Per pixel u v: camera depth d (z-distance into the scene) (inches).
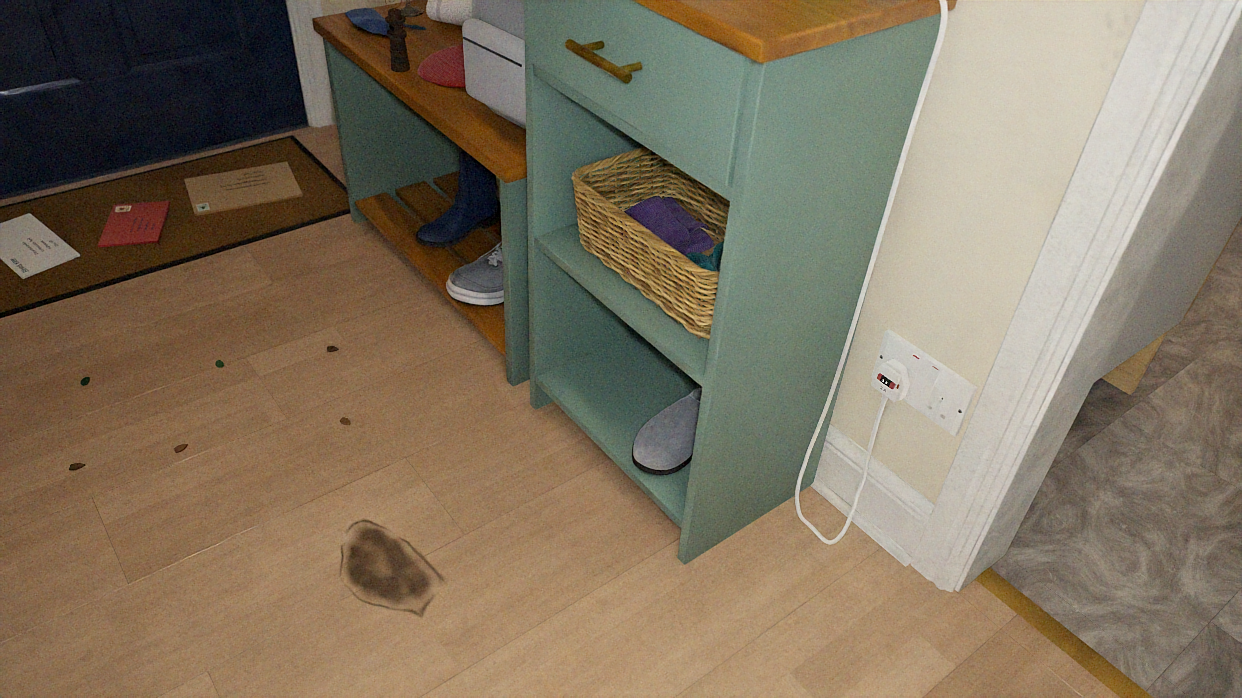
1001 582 53.09
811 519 56.10
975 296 44.16
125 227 75.89
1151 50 33.35
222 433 58.96
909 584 52.74
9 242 73.30
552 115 49.28
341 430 59.75
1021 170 39.88
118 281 70.71
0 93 74.75
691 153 38.53
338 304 70.14
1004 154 40.26
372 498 55.45
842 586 52.36
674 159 40.12
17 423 58.68
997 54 38.87
